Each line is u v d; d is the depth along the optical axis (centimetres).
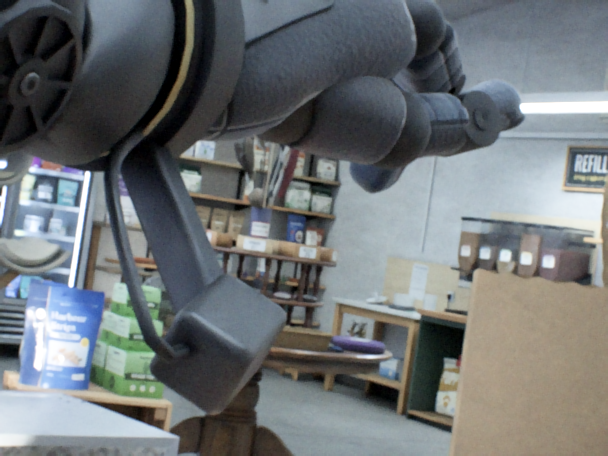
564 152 971.0
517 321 52.6
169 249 27.8
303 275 623.6
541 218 979.4
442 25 36.5
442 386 990.9
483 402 53.3
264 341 26.0
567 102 859.0
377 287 1151.9
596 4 963.1
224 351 25.2
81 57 24.0
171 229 27.9
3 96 22.7
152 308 306.0
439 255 1082.6
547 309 51.7
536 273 936.1
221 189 1192.3
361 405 1039.8
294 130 33.9
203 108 29.3
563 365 50.9
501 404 52.6
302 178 1201.9
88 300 296.5
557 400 50.8
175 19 28.4
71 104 24.5
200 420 642.5
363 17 34.5
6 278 766.1
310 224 1244.8
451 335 1011.4
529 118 1009.6
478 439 53.2
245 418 633.7
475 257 994.2
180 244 27.6
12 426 226.1
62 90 24.2
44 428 228.7
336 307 1109.7
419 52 36.6
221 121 31.7
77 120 25.0
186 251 27.5
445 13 1094.8
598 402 49.6
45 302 292.7
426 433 929.5
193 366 25.5
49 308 293.0
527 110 928.3
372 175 42.2
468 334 54.4
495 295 53.5
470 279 1000.8
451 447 54.4
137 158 29.3
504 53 1046.0
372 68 34.7
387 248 1147.0
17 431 221.9
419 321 1017.1
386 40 34.9
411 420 990.8
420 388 998.7
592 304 50.4
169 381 25.8
